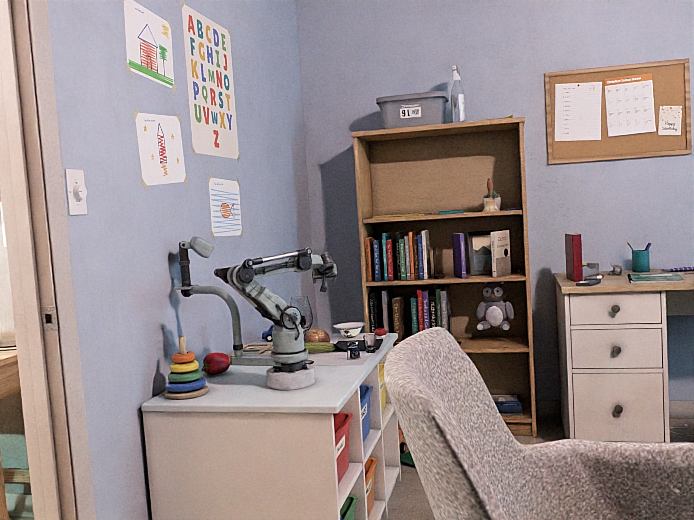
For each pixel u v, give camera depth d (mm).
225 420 1852
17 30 1544
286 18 3409
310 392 1913
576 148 3304
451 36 3404
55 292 1588
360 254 3613
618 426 2833
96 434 1723
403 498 2605
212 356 2174
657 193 3248
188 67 2319
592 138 3278
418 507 2519
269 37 3146
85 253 1712
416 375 786
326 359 2321
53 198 1585
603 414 2843
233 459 1857
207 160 2436
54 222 1586
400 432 3086
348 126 3566
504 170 3380
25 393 1626
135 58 1985
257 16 3002
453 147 3427
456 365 1002
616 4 3215
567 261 3075
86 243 1718
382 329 2672
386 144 3504
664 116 3200
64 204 1616
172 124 2189
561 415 3385
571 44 3277
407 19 3447
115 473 1796
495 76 3372
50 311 1588
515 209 3166
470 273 3306
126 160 1916
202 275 2356
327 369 2177
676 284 2711
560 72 3285
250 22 2915
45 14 1579
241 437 1845
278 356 1967
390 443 2752
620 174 3279
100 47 1815
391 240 3288
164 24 2165
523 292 3411
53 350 1597
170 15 2209
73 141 1684
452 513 707
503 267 3209
